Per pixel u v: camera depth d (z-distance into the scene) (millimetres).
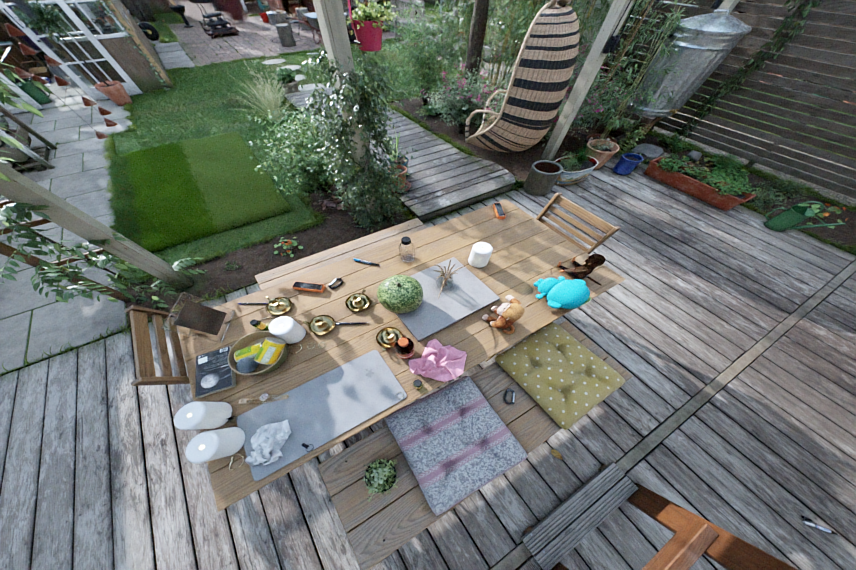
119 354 1863
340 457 1150
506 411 1257
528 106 2302
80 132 3821
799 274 2283
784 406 1662
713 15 2450
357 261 1446
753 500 1393
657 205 2838
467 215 1672
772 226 2591
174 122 4020
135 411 1646
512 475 1456
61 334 1951
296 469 1472
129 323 2009
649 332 1963
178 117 4122
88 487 1426
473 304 1255
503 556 1271
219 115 4129
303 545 1293
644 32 3207
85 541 1301
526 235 1565
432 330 1175
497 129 2547
